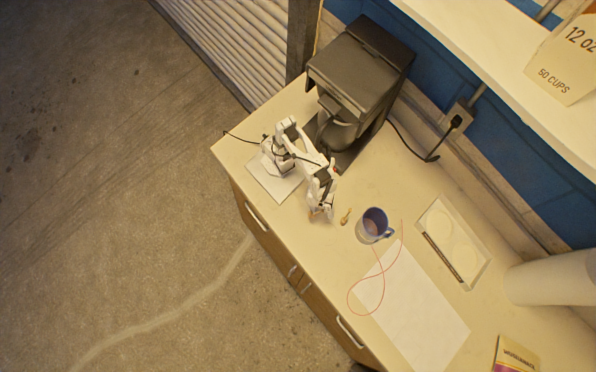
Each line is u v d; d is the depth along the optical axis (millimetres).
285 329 1620
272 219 914
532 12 516
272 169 942
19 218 1821
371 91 693
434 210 914
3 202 1864
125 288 1680
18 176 1946
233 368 1535
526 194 751
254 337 1602
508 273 822
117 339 1563
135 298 1660
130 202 1887
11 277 1665
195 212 1870
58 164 1987
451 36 465
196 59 2345
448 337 776
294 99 1078
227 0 1473
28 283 1656
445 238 872
